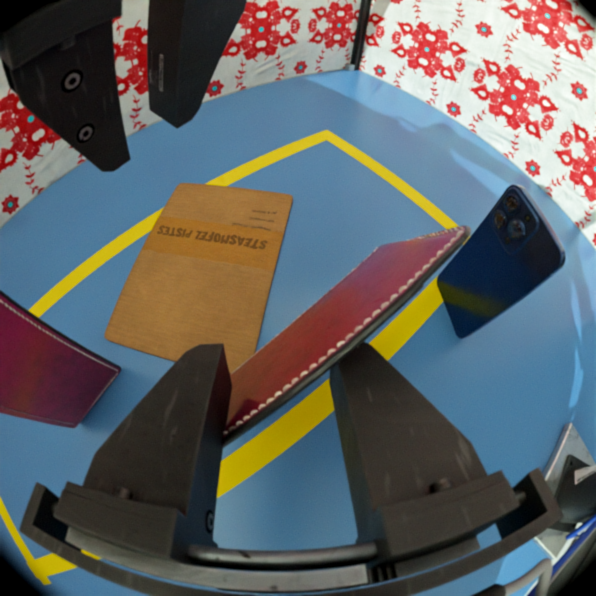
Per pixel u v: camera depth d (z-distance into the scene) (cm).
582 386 22.4
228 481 18.2
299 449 19.9
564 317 27.2
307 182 33.7
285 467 19.1
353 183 34.3
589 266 32.9
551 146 34.4
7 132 20.0
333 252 28.8
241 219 29.6
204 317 24.1
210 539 5.8
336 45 50.1
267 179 33.5
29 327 10.8
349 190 33.5
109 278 25.7
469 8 27.0
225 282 25.9
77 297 24.3
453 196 35.3
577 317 27.4
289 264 27.8
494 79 35.4
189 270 26.3
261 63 44.4
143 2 20.6
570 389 22.4
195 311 24.3
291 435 20.4
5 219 28.5
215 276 26.1
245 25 34.9
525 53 25.9
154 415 7.6
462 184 37.1
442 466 5.9
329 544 16.0
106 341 22.5
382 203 32.9
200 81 10.0
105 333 22.5
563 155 33.1
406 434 7.1
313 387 22.4
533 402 21.9
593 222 33.8
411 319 25.8
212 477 7.4
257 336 23.7
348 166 36.0
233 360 22.6
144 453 6.3
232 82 44.4
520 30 22.9
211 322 24.0
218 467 8.2
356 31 48.4
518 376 23.3
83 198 31.3
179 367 9.8
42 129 25.1
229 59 39.6
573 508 11.6
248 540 15.8
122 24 21.7
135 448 6.4
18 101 18.3
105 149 8.5
